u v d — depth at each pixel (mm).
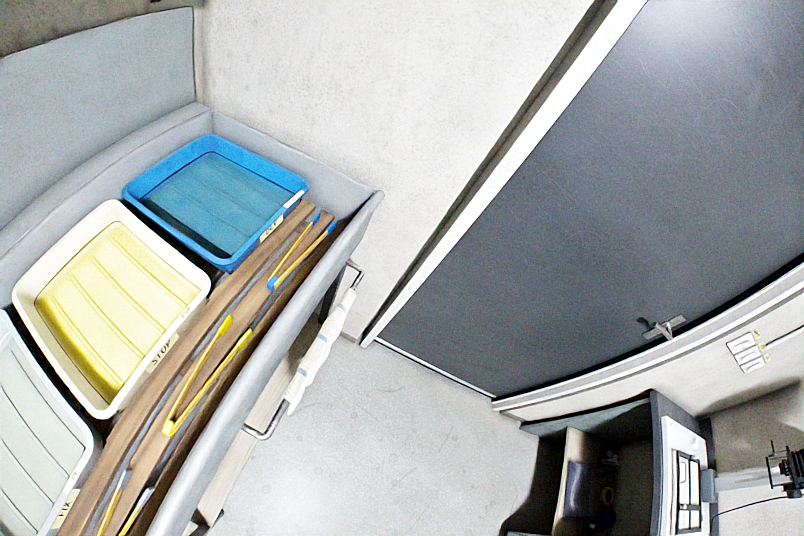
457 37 328
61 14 125
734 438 542
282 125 556
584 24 294
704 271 448
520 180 529
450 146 473
